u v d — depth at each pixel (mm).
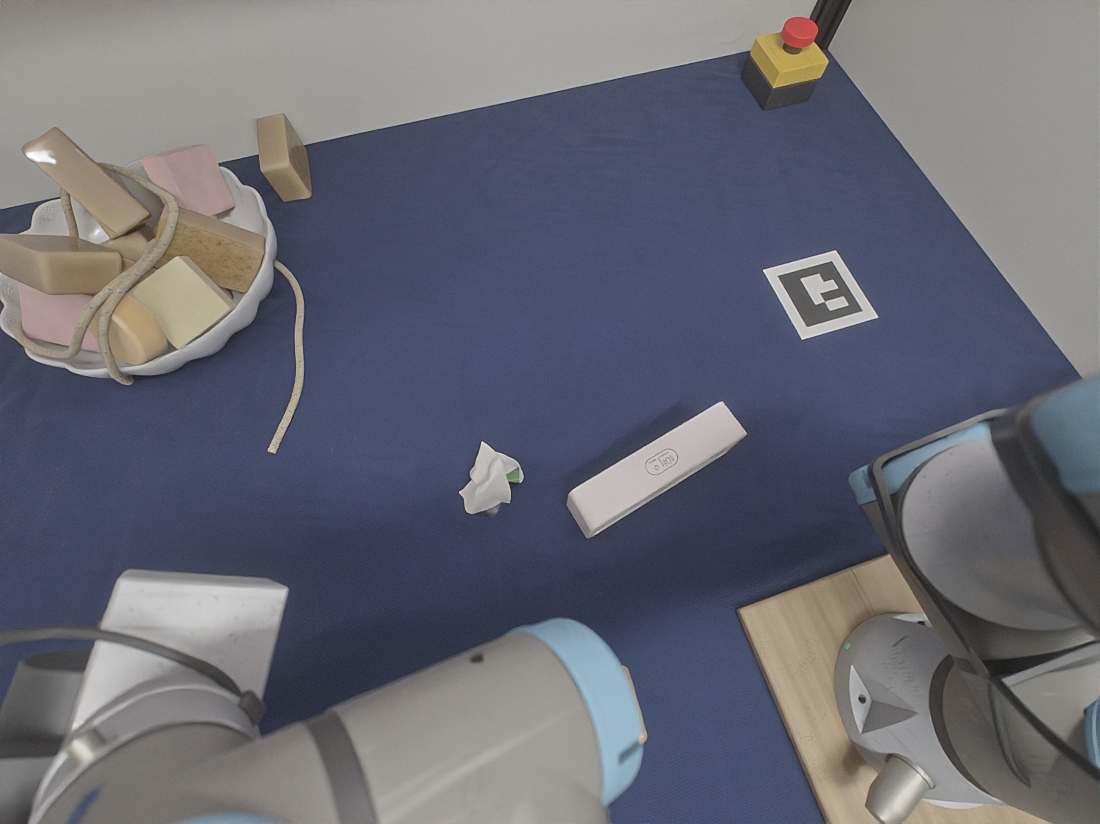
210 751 141
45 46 467
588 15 596
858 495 324
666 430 498
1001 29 509
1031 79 497
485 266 566
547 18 585
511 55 610
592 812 150
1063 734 245
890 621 400
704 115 660
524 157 627
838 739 393
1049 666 245
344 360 520
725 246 583
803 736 393
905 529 262
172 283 437
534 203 601
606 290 557
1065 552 123
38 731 184
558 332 537
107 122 538
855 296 560
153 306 436
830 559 456
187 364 515
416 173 615
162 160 467
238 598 224
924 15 575
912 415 509
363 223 585
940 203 612
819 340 539
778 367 526
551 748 149
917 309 556
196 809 110
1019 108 513
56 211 511
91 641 420
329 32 528
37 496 463
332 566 446
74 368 439
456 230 584
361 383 511
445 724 142
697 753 399
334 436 490
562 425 498
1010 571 183
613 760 161
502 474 453
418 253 571
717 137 646
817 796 383
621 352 529
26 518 456
